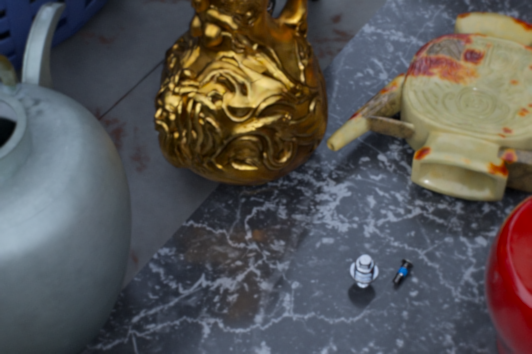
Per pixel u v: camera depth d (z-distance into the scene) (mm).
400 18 838
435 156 668
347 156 724
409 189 700
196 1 599
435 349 606
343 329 618
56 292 509
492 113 691
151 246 671
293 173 713
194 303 634
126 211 549
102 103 774
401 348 607
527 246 538
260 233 674
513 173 678
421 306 629
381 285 641
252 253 662
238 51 627
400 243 666
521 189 687
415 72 726
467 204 689
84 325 558
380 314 625
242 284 644
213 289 641
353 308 629
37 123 532
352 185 704
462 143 675
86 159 517
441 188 688
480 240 666
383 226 676
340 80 783
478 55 734
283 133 645
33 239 486
